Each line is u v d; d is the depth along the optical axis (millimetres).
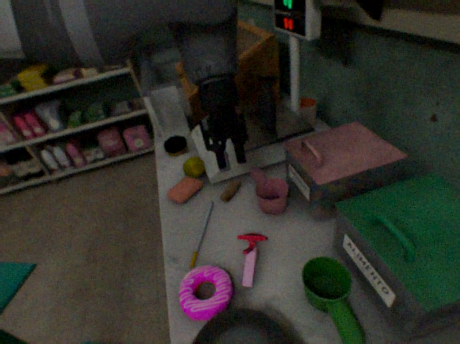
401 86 576
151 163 2469
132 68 2077
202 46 447
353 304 455
